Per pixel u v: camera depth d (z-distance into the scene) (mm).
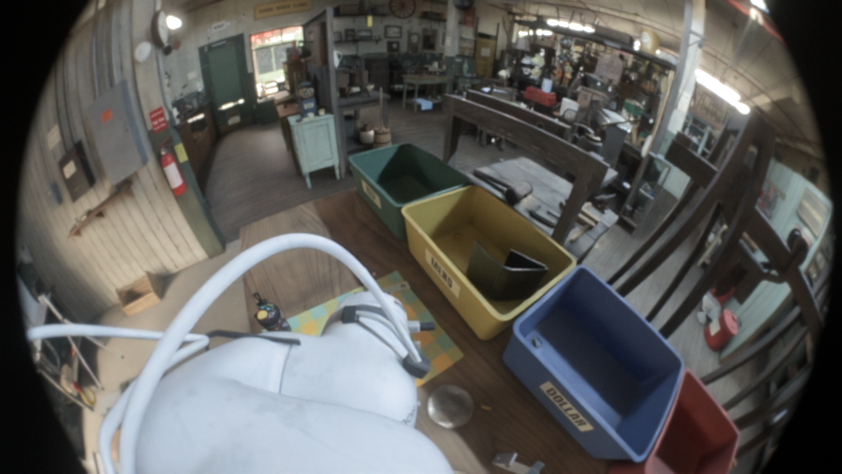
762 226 271
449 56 4391
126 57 419
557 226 677
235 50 3248
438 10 5070
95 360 572
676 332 1294
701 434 196
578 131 2735
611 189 2977
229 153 3353
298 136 2072
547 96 3193
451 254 696
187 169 1240
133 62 491
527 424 371
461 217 758
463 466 317
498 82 3522
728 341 958
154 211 1148
